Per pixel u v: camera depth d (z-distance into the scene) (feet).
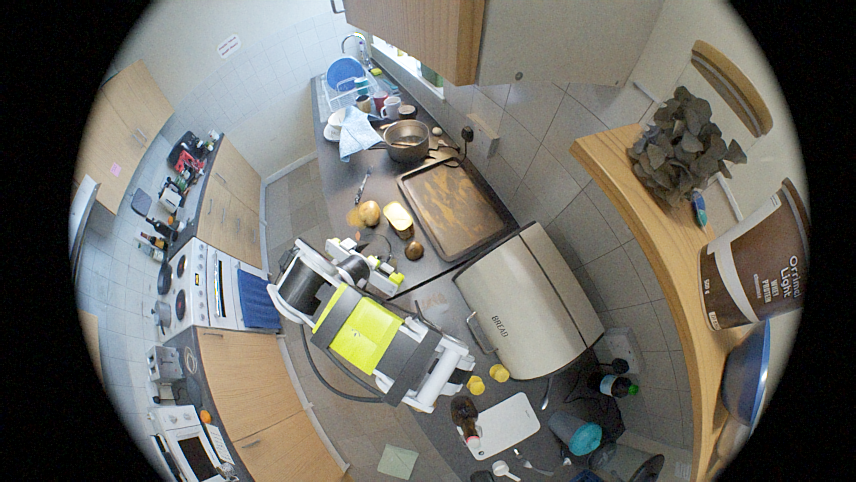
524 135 1.566
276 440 1.683
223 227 3.213
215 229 2.900
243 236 3.968
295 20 2.454
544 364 1.260
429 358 0.556
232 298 2.813
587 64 0.442
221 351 1.885
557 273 1.435
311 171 6.412
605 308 1.388
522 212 2.129
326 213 5.691
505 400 1.457
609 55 0.412
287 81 3.830
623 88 0.625
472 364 0.757
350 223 2.239
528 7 0.243
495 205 2.286
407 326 0.642
